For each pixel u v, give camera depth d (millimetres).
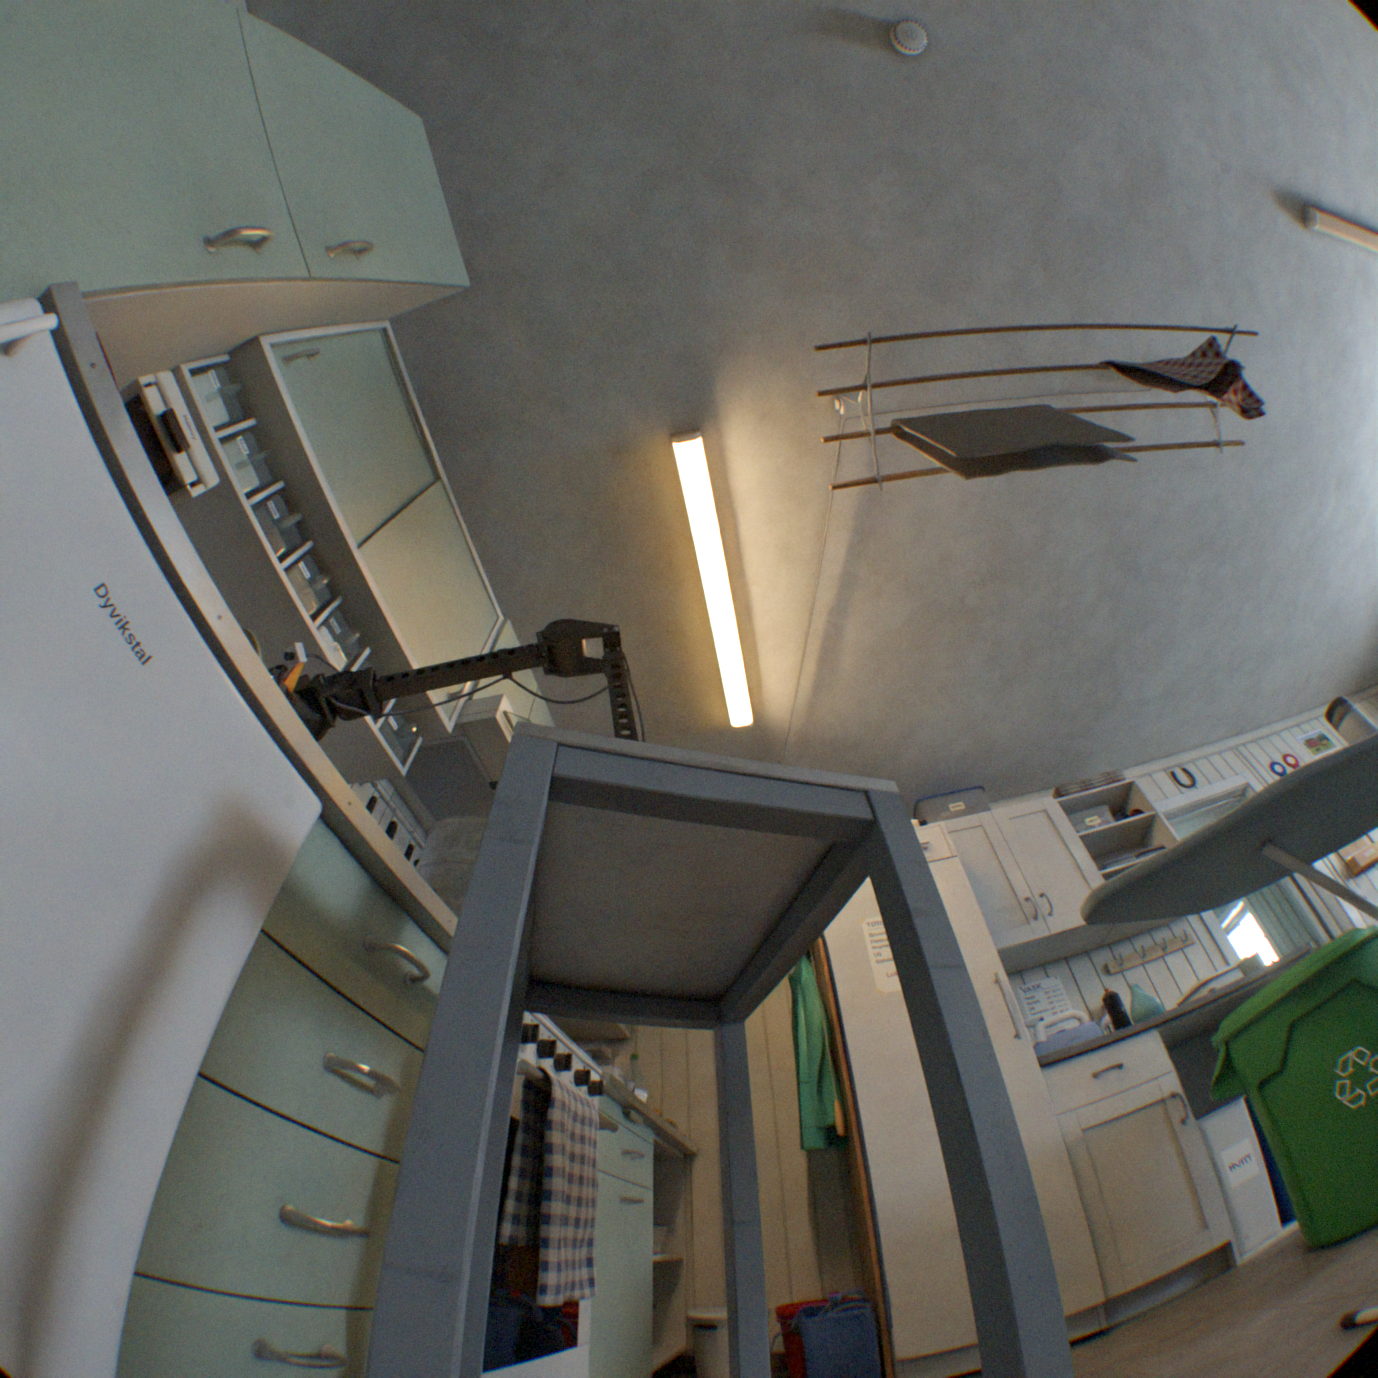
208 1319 197
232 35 357
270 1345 227
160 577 365
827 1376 764
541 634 973
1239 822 596
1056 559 1969
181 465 572
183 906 335
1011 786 2745
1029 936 1932
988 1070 262
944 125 1127
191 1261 220
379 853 605
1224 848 630
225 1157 305
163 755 349
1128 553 1937
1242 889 728
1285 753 2390
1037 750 2590
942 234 1331
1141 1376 354
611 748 420
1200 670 2296
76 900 248
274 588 974
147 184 322
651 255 1408
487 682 1614
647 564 2006
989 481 1799
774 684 2326
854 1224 1483
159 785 340
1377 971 647
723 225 1355
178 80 307
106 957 257
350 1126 458
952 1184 227
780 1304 1298
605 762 409
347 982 534
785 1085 1989
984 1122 235
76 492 284
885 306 1478
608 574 2028
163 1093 258
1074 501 1823
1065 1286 795
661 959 619
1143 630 2158
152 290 377
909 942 342
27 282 225
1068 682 2333
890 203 1290
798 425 1712
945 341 1528
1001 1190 203
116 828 294
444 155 1197
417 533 1381
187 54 302
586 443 1747
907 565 2003
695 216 1341
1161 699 2406
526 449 1753
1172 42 752
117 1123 213
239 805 418
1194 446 1320
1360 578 1909
